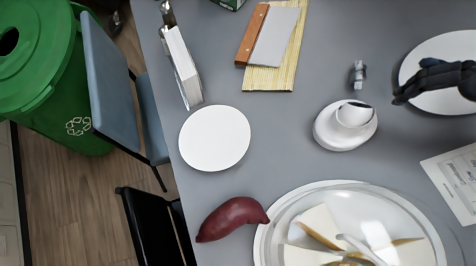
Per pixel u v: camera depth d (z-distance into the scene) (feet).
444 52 1.649
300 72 1.967
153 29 2.534
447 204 1.545
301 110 1.927
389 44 1.774
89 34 2.474
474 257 1.470
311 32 1.977
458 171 1.545
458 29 1.643
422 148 1.628
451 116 1.596
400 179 1.648
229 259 1.970
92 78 2.367
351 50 1.857
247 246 1.935
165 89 2.390
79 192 5.535
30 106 3.214
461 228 1.508
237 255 1.953
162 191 4.815
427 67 1.310
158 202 2.527
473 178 1.516
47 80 3.118
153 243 2.098
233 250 1.969
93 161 5.510
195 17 2.376
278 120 1.978
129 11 5.711
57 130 4.115
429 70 1.279
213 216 1.839
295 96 1.956
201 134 2.143
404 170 1.646
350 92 1.822
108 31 5.859
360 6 1.875
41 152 6.118
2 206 5.332
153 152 3.298
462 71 1.195
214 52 2.257
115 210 5.138
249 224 1.952
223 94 2.173
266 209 1.922
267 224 1.873
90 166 5.522
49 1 3.173
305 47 1.978
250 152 2.023
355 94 1.809
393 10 1.793
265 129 2.005
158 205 2.499
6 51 4.163
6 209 5.421
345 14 1.905
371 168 1.714
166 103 2.365
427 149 1.618
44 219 5.795
